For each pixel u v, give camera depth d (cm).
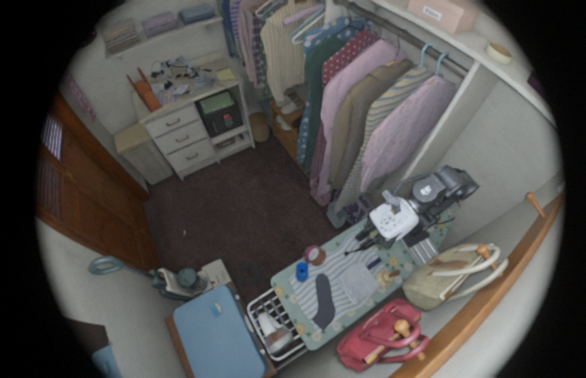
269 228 214.2
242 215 220.6
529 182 88.5
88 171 142.4
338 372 63.1
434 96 88.9
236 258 199.9
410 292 56.5
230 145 250.1
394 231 60.3
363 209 201.3
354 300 99.3
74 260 84.4
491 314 33.8
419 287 51.9
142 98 158.9
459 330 33.8
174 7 154.8
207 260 198.5
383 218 64.3
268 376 121.0
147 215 219.2
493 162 100.8
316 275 106.7
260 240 208.3
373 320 48.1
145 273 114.8
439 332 38.8
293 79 162.8
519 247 45.0
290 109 220.4
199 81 182.8
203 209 223.4
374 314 50.1
